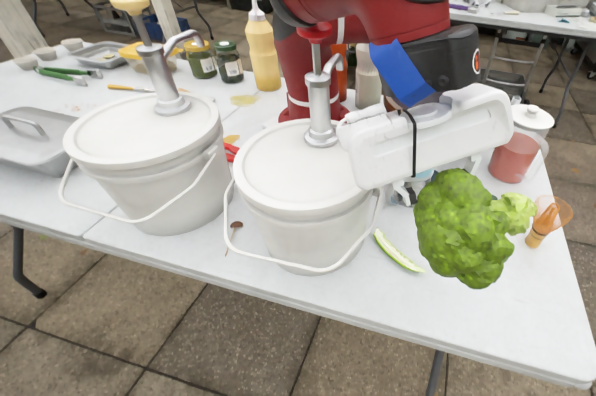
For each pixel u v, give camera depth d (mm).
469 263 333
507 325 495
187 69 1130
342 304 503
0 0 1215
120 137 497
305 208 403
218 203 611
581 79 3214
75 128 501
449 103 357
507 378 1078
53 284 1223
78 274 1261
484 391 1044
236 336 1123
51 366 1017
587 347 477
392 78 304
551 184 1895
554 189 1861
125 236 574
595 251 1527
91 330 1106
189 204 554
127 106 569
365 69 902
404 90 304
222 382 1014
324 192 433
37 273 1253
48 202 622
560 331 493
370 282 536
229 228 603
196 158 514
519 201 418
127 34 3325
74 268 1280
